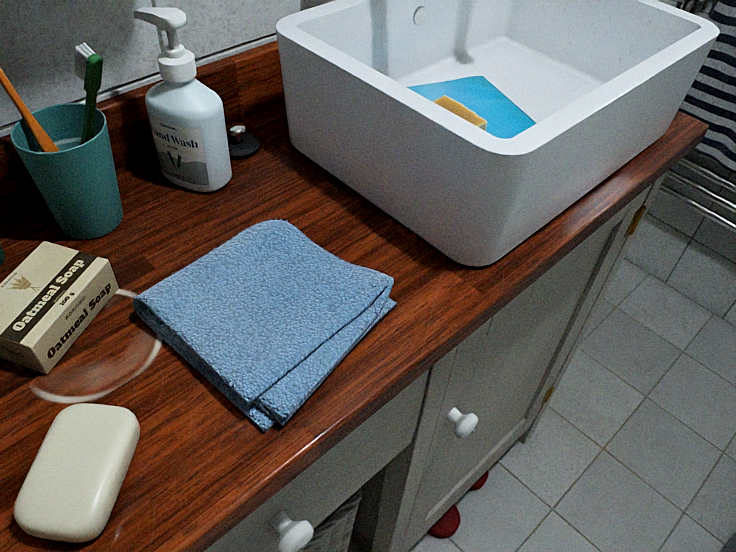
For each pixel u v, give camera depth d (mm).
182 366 438
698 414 1371
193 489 374
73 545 345
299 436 405
